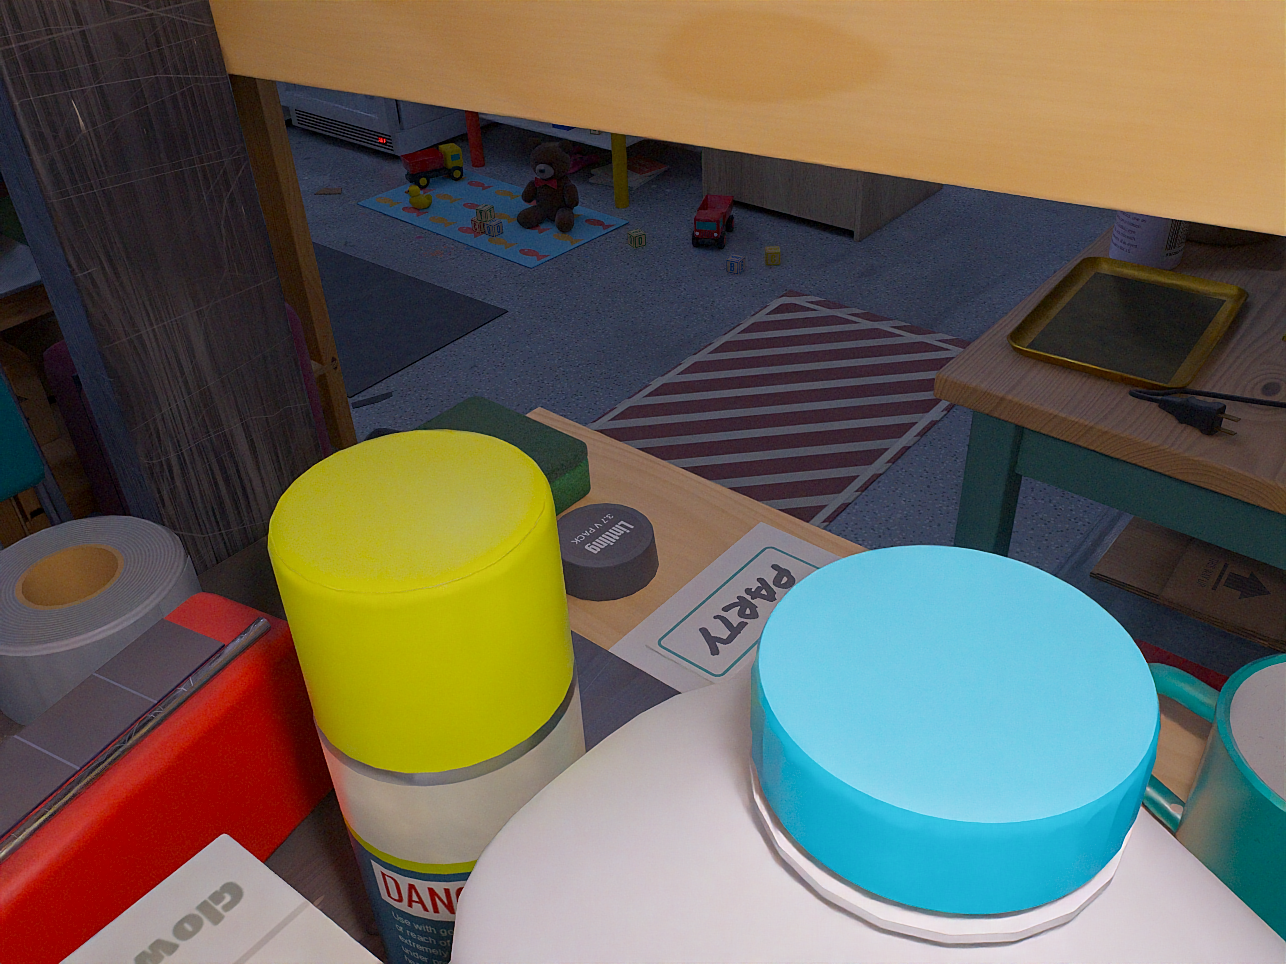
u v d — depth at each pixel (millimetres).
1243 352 1072
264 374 535
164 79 450
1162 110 242
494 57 367
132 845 343
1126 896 125
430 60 388
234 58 466
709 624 543
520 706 250
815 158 305
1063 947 119
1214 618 1393
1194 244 1272
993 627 125
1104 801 107
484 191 3583
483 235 3295
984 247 3088
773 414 2430
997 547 1166
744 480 2236
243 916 256
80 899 330
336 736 253
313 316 2209
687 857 139
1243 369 1047
